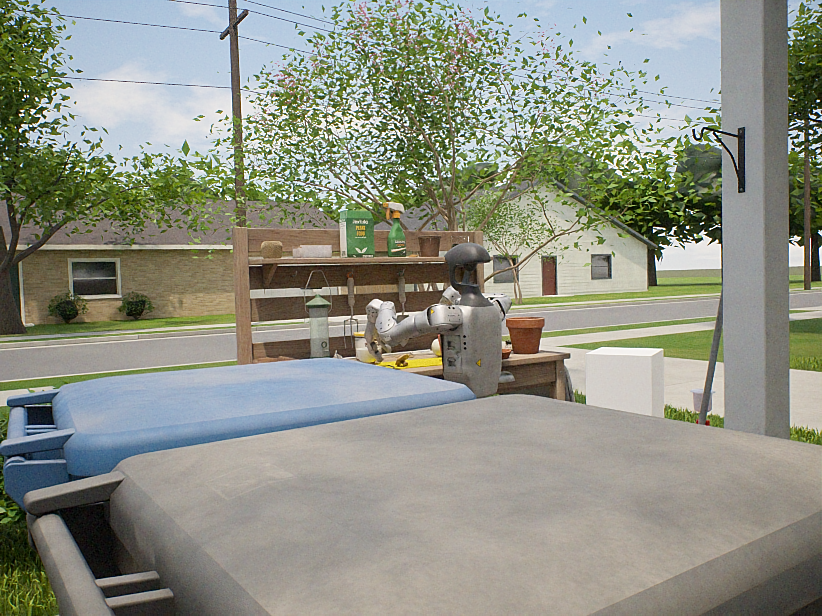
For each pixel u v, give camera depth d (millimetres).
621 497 546
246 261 2522
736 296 2155
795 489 585
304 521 521
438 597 397
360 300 2799
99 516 734
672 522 509
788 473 617
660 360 3888
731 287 2168
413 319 2084
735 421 2179
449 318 2049
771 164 2082
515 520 502
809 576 504
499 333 2185
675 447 695
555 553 454
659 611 414
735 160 2135
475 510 526
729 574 459
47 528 635
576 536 478
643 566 447
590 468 630
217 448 748
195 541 523
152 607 506
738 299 2150
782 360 2139
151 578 544
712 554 469
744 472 612
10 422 1162
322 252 2586
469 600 397
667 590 428
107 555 740
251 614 416
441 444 737
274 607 411
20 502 894
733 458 649
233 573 462
